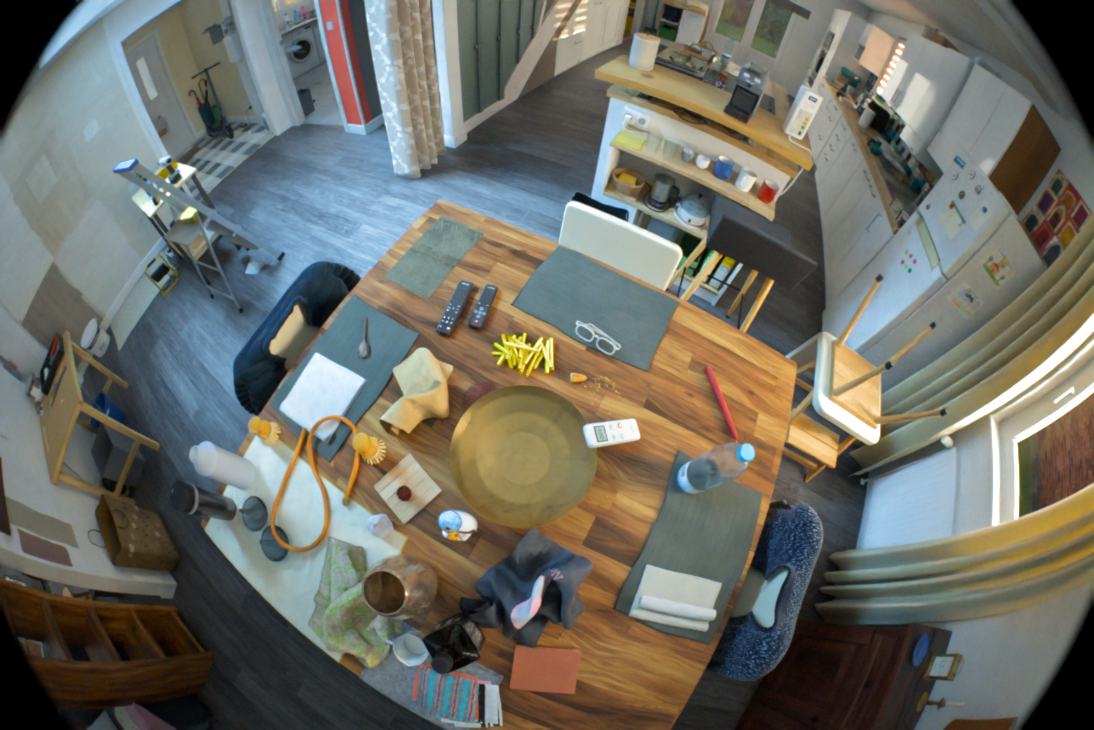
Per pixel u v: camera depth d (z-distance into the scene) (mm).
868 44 2009
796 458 1594
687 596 743
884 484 1407
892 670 545
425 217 1197
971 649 364
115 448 1089
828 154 2619
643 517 830
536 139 2706
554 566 740
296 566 704
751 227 1096
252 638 1101
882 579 1016
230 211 2280
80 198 935
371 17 1278
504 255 1135
